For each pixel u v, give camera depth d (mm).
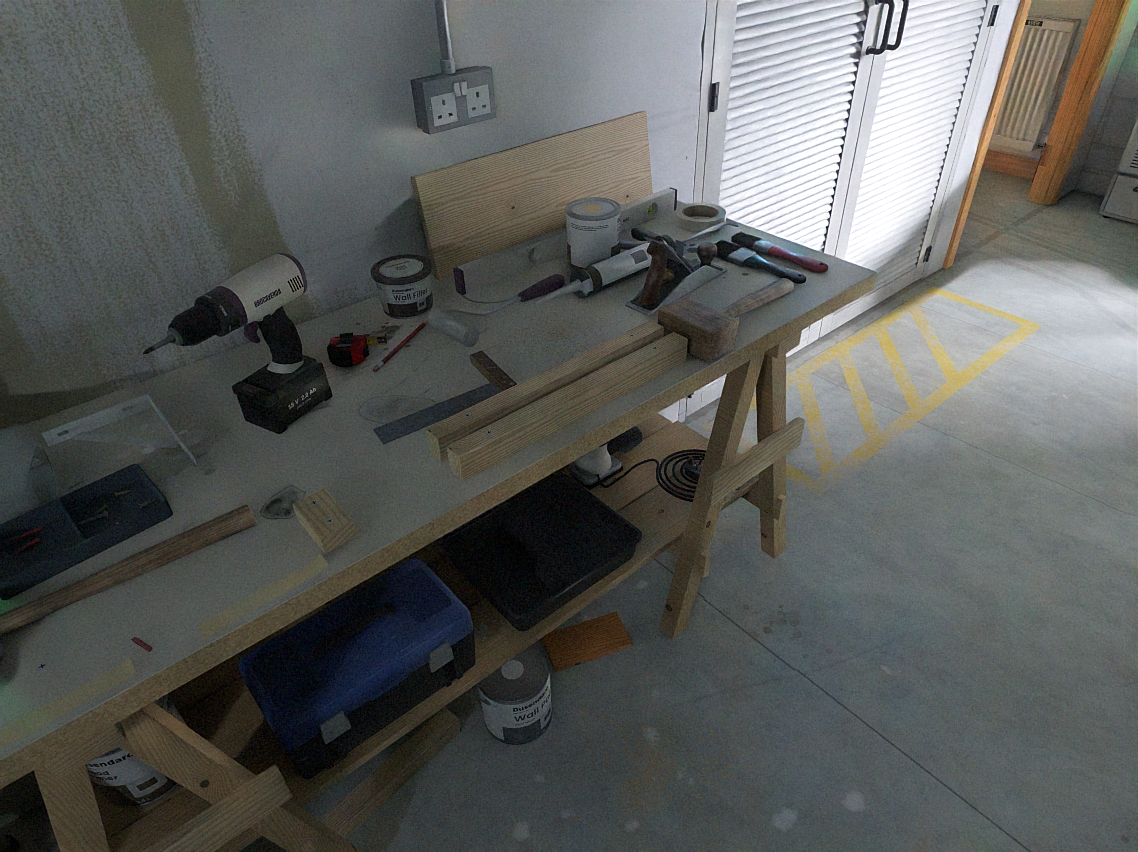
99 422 1138
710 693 1647
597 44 1542
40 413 1174
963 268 3214
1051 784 1467
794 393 2528
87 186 1079
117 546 940
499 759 1542
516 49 1426
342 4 1190
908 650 1718
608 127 1636
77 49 1002
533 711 1505
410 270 1352
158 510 961
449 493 999
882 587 1864
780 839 1402
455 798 1481
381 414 1145
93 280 1138
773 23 1871
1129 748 1519
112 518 977
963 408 2433
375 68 1270
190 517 978
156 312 1218
